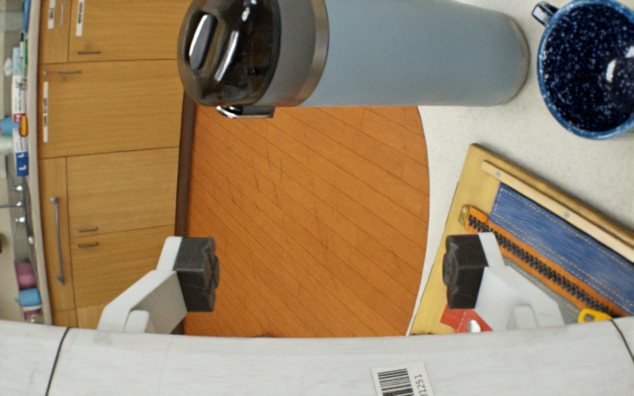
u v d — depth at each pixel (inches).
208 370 4.46
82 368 4.43
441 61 13.08
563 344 4.46
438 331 19.33
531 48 15.42
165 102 104.16
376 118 65.91
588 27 12.18
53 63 88.29
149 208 111.73
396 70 12.41
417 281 62.85
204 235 113.89
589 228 13.74
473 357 4.45
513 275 5.71
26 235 120.16
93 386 4.28
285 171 84.42
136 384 4.32
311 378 4.38
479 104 15.72
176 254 6.23
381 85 12.53
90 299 111.88
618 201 13.54
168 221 115.65
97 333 4.81
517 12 15.63
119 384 4.31
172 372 4.43
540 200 15.09
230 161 99.88
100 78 94.51
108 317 5.34
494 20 14.60
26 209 111.93
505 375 4.26
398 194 64.16
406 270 64.26
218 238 108.01
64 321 110.05
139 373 4.41
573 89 12.87
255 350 4.64
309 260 81.47
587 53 12.97
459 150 18.45
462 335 4.71
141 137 104.29
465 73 13.80
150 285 5.77
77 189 100.64
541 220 15.10
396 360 4.49
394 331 67.03
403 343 4.66
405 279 64.54
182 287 6.17
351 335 74.65
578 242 14.06
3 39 99.95
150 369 4.45
